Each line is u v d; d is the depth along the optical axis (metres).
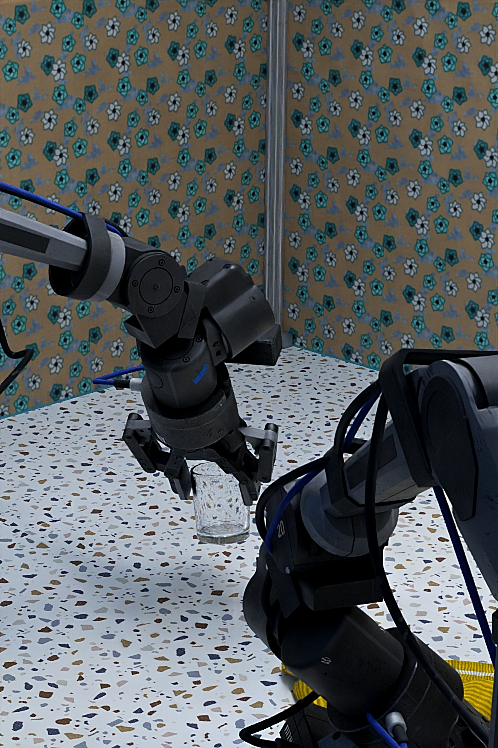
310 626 1.007
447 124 2.001
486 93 1.951
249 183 2.187
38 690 1.355
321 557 0.972
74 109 1.946
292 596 1.002
